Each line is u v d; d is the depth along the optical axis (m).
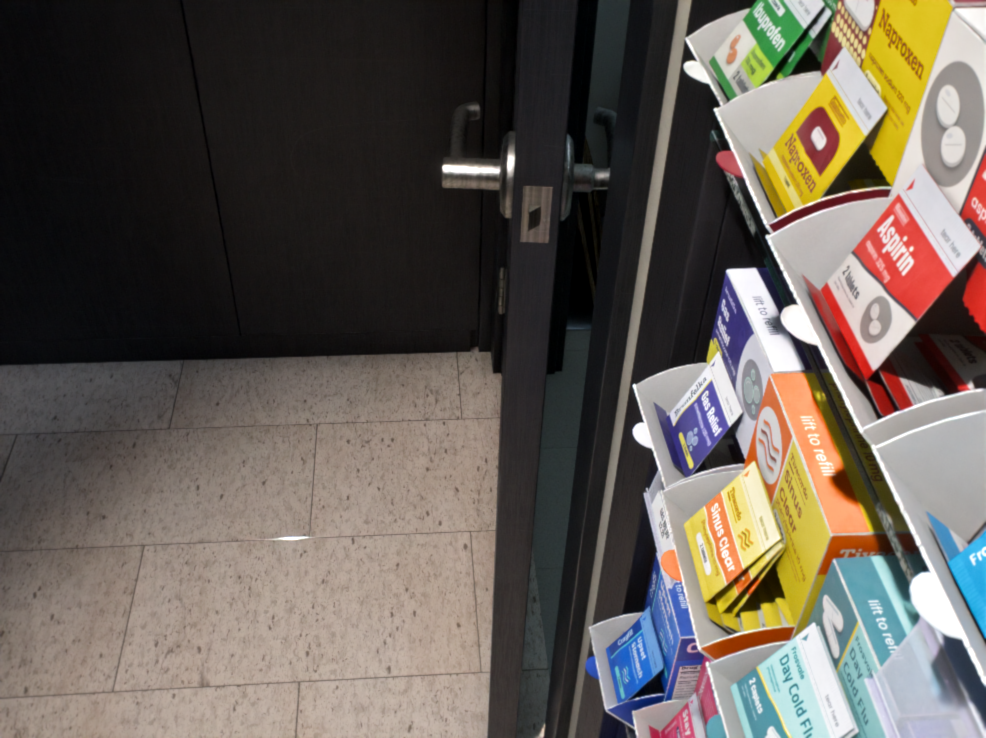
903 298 0.377
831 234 0.425
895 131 0.416
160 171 2.025
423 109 1.976
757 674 0.530
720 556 0.580
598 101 2.600
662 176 0.803
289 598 1.890
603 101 2.601
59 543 1.970
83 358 2.329
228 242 2.145
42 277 2.171
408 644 1.825
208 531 1.998
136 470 2.108
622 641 0.894
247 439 2.178
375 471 2.121
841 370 0.383
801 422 0.539
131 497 2.056
